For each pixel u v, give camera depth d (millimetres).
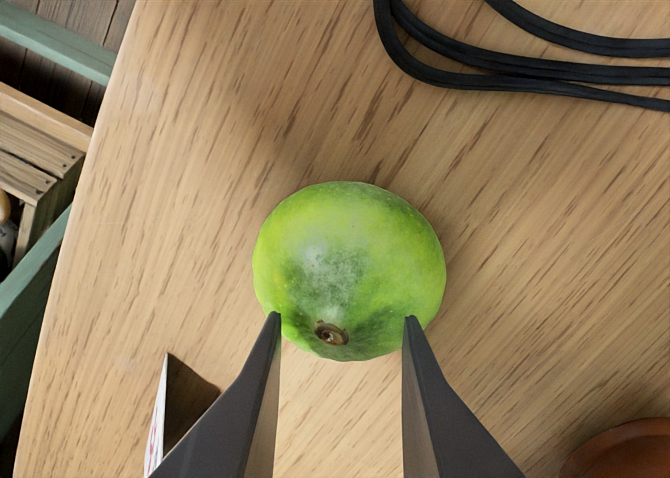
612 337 224
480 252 213
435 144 194
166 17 183
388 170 201
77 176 809
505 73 179
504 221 205
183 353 257
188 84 194
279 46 184
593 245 205
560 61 173
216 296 238
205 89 194
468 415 140
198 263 231
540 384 241
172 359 260
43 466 323
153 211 221
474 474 125
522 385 242
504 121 187
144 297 243
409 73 180
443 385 149
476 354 237
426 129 192
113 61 1010
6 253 818
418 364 156
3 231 825
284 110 195
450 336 233
